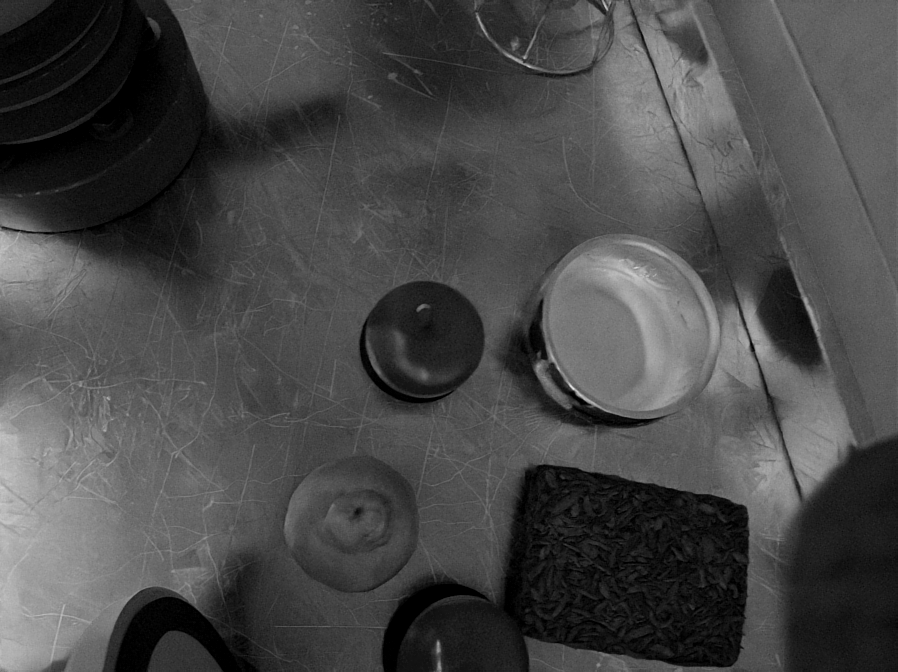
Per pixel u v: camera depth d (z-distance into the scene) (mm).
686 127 423
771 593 351
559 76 428
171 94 314
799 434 365
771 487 370
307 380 332
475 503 332
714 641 313
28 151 290
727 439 373
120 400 310
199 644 250
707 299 332
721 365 387
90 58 260
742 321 400
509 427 348
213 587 294
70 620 277
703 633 313
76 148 295
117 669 173
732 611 319
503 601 320
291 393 329
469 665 252
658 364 369
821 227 391
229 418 318
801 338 351
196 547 297
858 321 374
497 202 388
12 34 222
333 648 297
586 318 376
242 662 287
